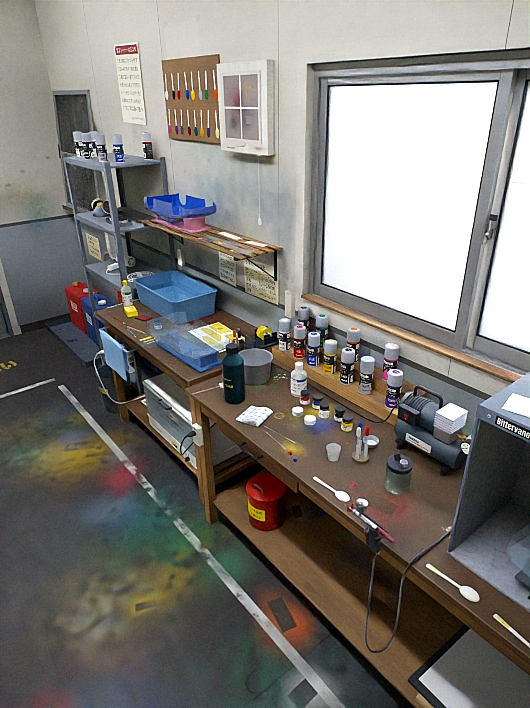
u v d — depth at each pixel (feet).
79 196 12.704
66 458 9.296
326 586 6.282
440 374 5.805
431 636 5.687
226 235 7.952
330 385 6.633
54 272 14.184
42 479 8.798
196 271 9.559
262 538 6.973
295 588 6.788
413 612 5.951
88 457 9.311
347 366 6.338
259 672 5.814
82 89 11.103
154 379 8.946
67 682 5.749
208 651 6.042
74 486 8.627
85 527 7.805
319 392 6.619
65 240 14.062
